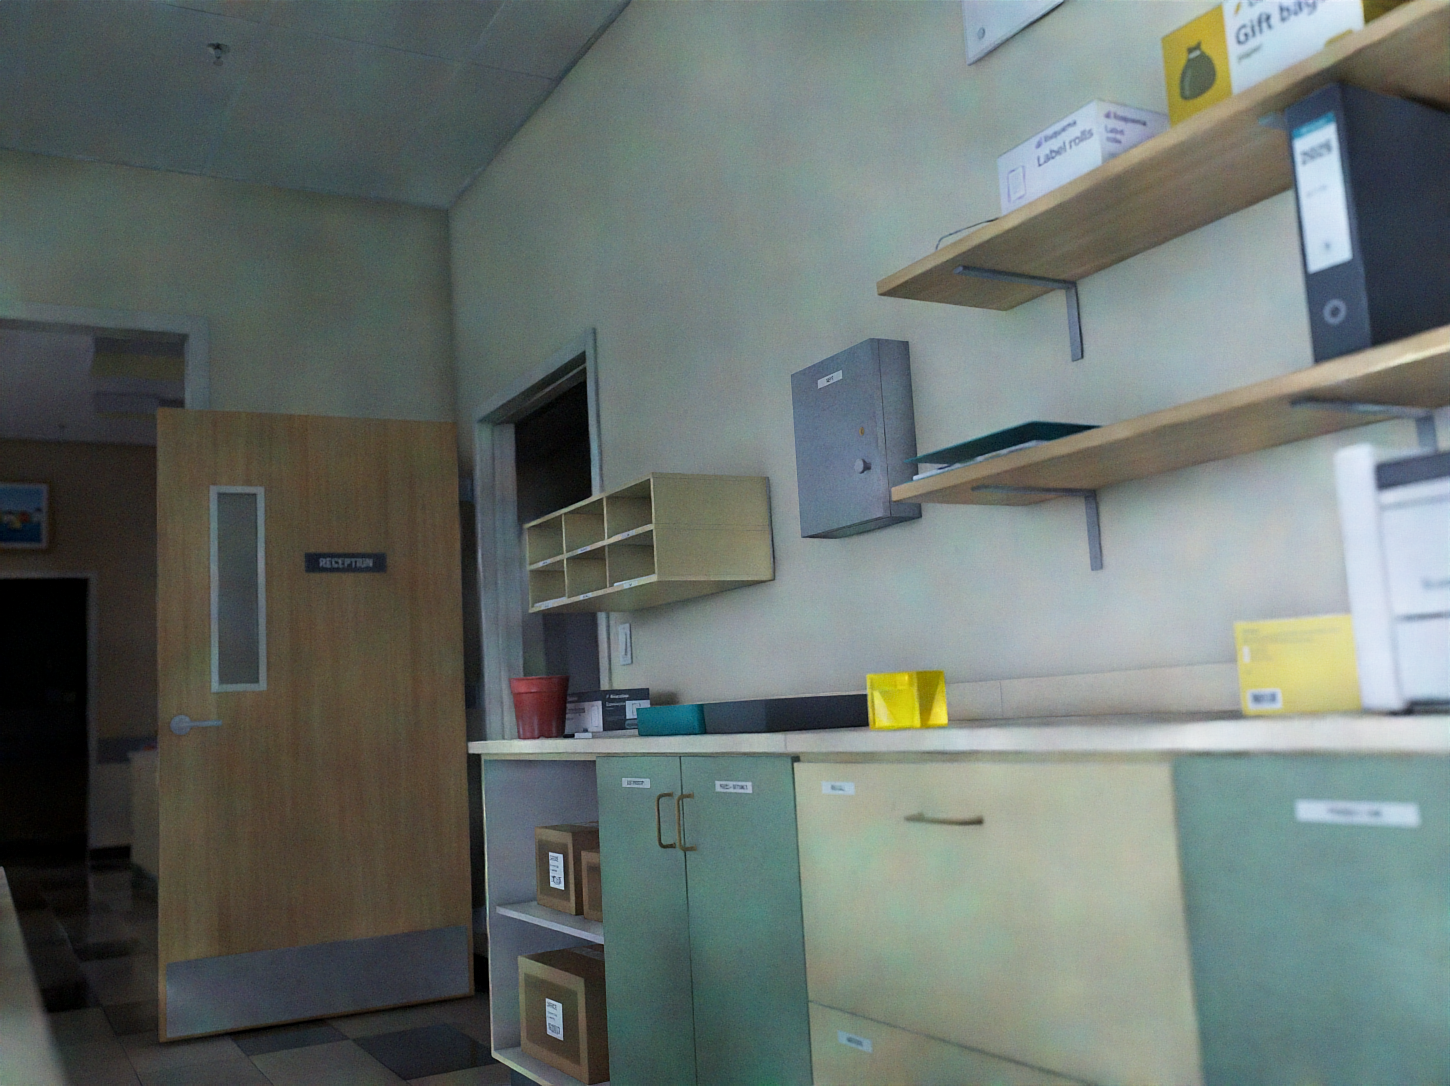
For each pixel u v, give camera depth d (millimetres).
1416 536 1264
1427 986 1228
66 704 13904
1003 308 2421
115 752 11479
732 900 2350
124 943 6462
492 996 3485
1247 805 1404
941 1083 1839
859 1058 2009
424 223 5304
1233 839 1419
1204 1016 1449
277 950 4420
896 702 2034
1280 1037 1365
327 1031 4290
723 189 3381
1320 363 1541
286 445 4661
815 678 2983
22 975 1216
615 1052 2766
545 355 4428
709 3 3459
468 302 5131
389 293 5194
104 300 4685
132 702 11601
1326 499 1860
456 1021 4328
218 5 3785
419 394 5196
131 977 5500
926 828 1875
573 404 7092
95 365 8860
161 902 4284
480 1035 4113
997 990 1741
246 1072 3823
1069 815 1631
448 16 3914
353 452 4764
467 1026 4247
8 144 4575
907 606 2692
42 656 14065
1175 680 2067
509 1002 3505
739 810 2332
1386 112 1567
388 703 4698
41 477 11499
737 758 2341
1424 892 1232
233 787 4429
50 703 13897
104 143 4609
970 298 2349
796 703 2407
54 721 14037
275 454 4640
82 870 10468
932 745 1849
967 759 1830
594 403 4036
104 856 11325
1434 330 1420
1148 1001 1518
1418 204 1572
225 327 4874
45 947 6477
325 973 4478
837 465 2746
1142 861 1529
